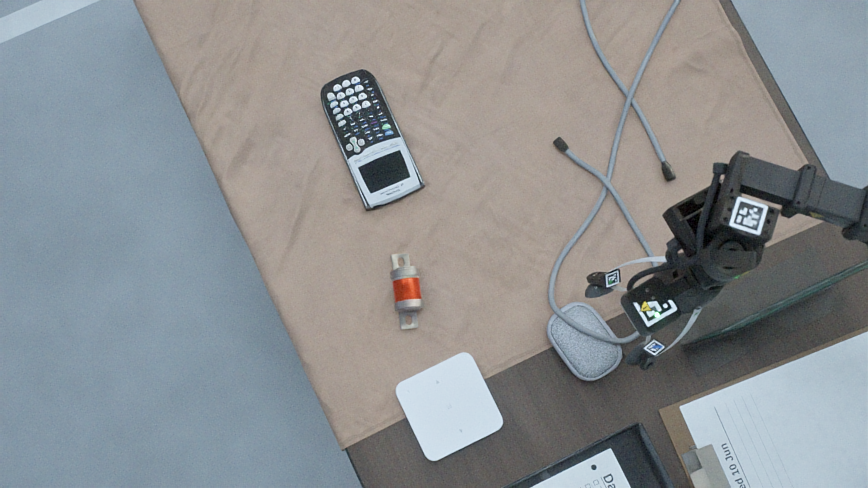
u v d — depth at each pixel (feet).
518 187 5.167
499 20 5.301
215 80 5.252
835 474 4.944
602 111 5.227
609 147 5.198
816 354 5.031
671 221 3.886
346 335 5.054
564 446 4.975
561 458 4.788
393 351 5.042
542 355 5.041
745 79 5.252
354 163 5.114
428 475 4.954
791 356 5.041
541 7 5.312
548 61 5.268
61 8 7.864
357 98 5.166
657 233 5.131
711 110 5.227
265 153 5.194
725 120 5.219
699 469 4.906
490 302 5.079
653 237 5.128
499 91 5.244
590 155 5.192
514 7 5.312
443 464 4.962
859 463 4.952
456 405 4.933
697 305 4.140
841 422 4.981
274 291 5.088
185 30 5.292
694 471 4.943
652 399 5.009
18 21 7.848
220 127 5.211
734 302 5.081
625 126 5.215
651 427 4.988
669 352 5.044
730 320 5.068
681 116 5.223
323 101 5.175
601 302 5.078
